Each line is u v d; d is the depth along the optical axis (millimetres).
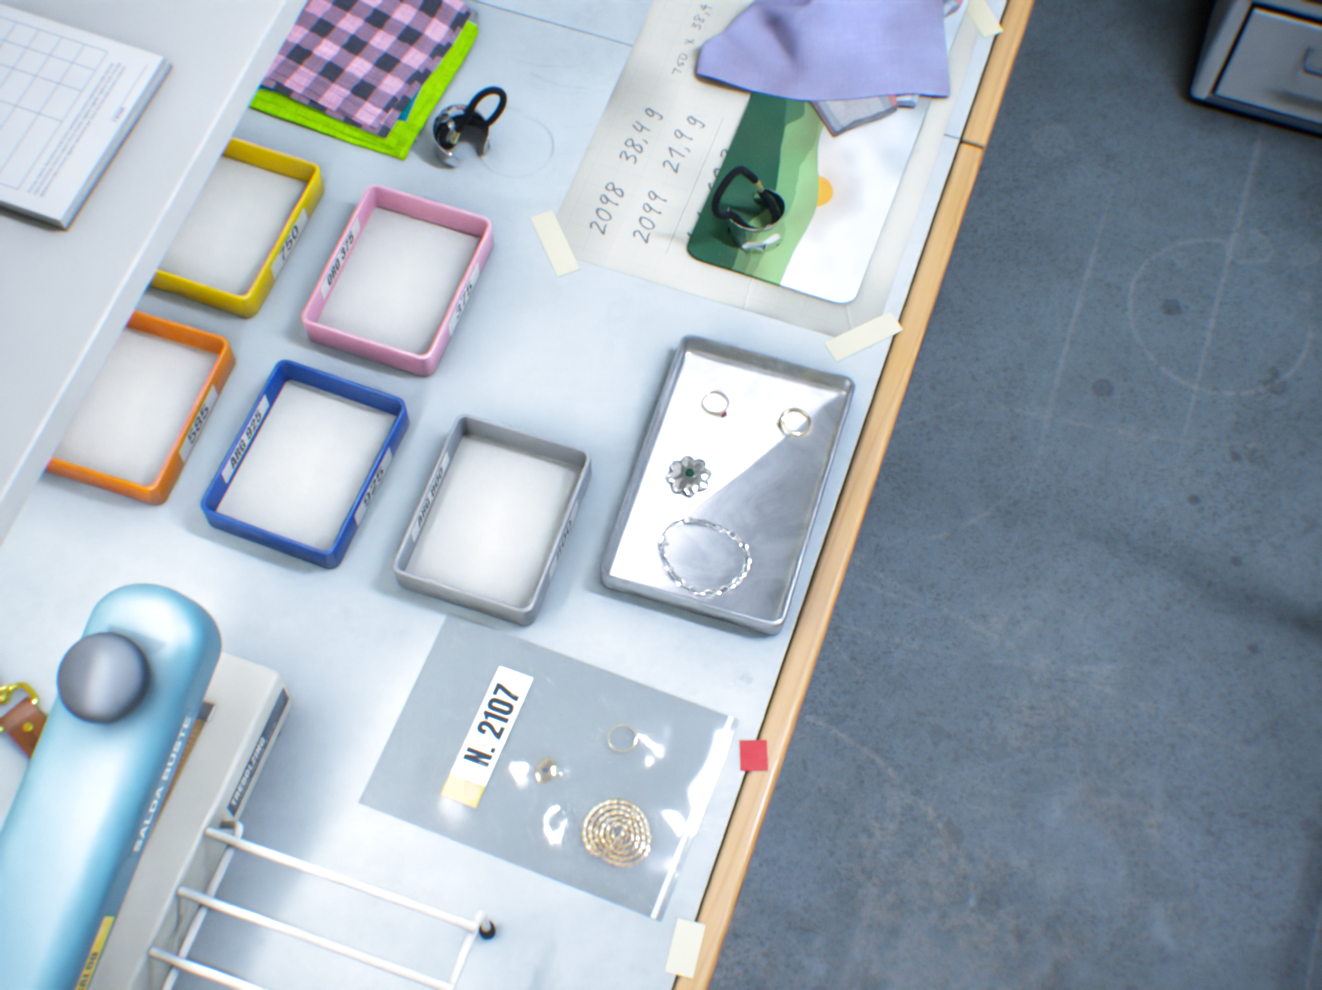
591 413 1340
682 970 1161
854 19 1472
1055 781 2152
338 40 1469
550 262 1399
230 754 1151
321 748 1224
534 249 1404
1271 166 2553
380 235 1401
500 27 1500
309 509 1296
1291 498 2323
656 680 1249
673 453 1322
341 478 1308
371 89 1448
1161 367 2406
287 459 1314
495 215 1417
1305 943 2071
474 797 1207
